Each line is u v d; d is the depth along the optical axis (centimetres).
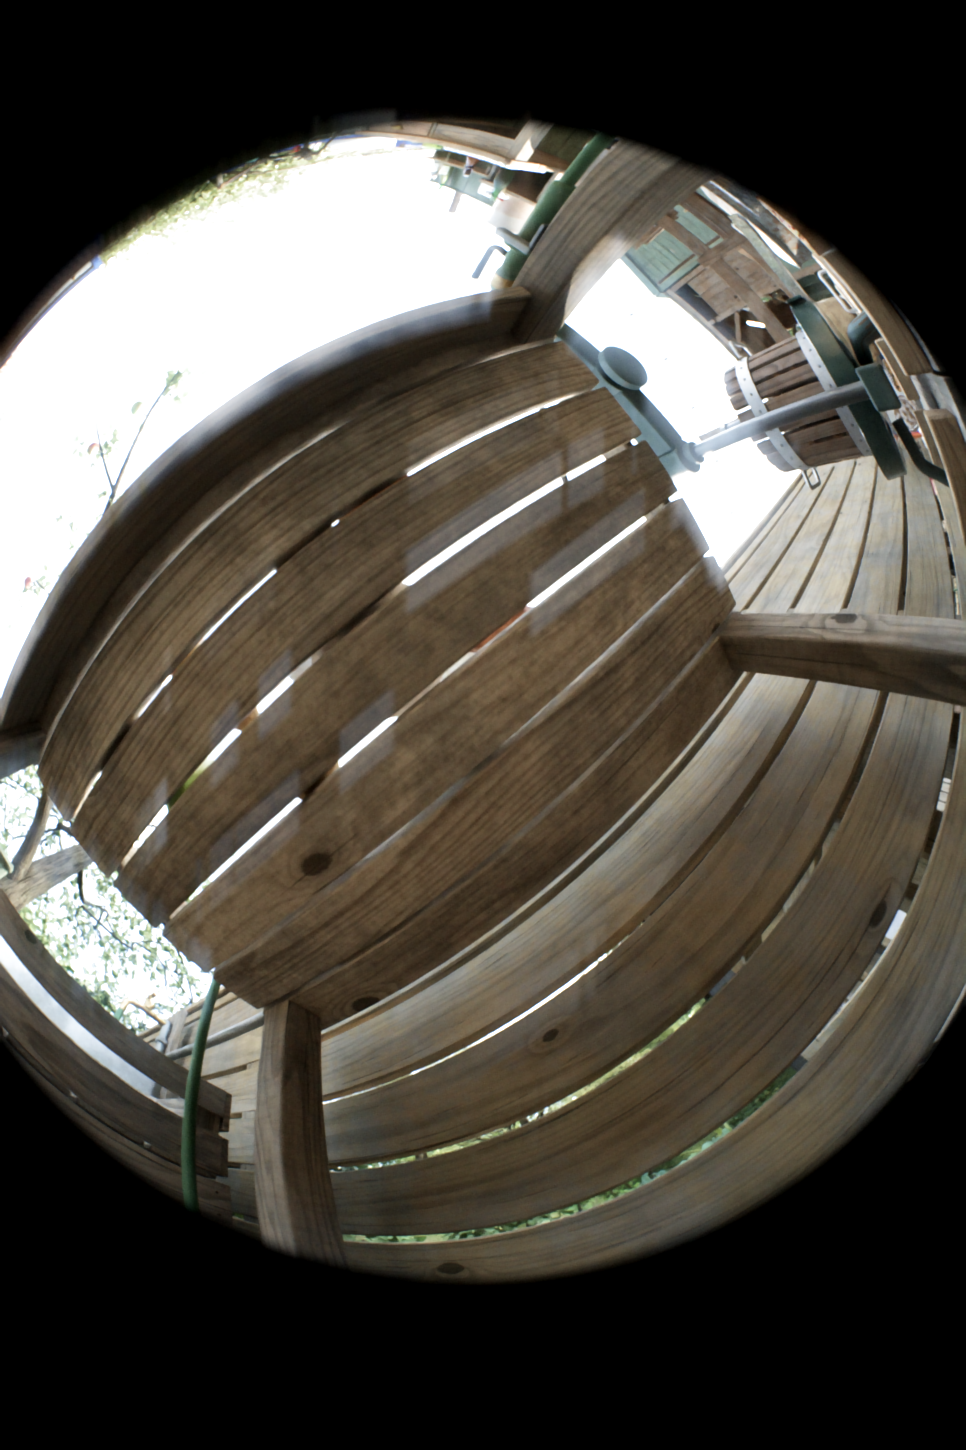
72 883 185.9
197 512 24.7
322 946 32.7
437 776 33.5
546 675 34.8
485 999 35.4
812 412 22.8
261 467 25.7
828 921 17.2
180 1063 40.1
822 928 17.2
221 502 25.2
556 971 34.0
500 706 34.1
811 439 30.4
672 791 45.2
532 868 37.4
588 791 37.8
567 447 32.4
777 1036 12.7
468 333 25.5
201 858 28.5
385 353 22.8
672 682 40.3
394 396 28.5
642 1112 14.2
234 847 29.4
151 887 26.9
